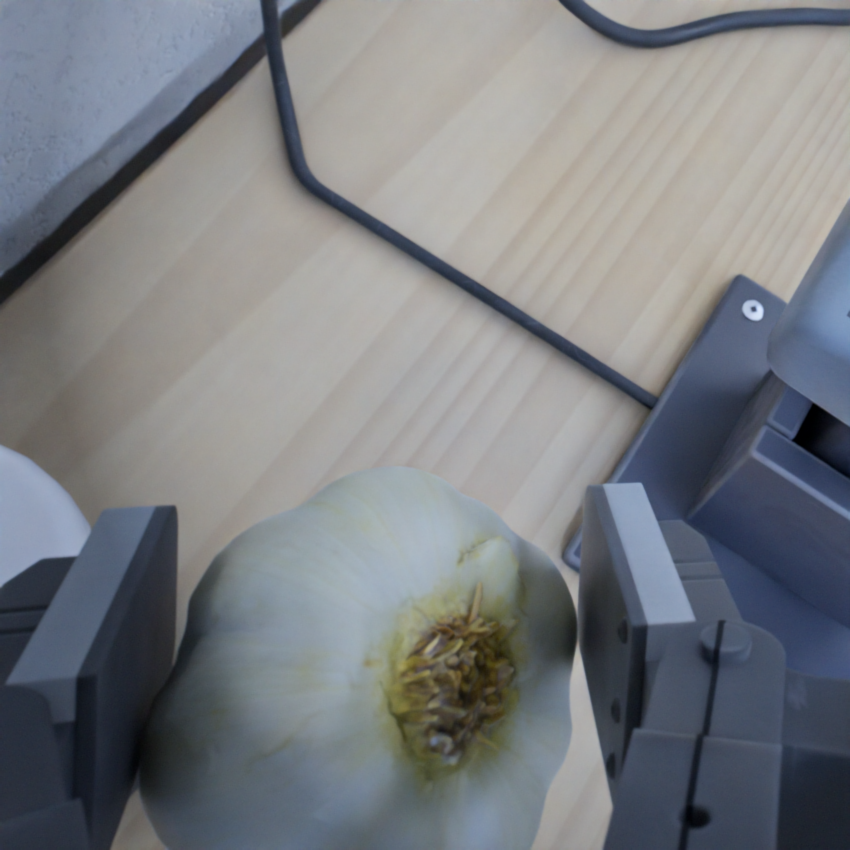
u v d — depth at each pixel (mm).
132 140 447
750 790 96
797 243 477
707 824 94
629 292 448
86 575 131
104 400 384
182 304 401
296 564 137
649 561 142
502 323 429
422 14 471
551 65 478
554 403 422
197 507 378
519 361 425
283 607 135
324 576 137
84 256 400
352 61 454
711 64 501
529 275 439
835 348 269
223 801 128
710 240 466
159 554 141
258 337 404
